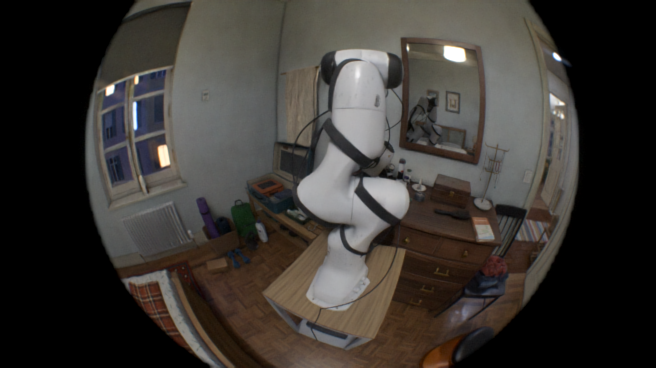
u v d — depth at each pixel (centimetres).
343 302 34.9
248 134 168.3
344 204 33.3
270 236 167.0
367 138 31.0
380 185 34.5
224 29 108.8
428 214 73.2
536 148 42.0
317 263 53.9
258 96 167.8
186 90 101.0
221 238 120.6
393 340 47.0
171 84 92.5
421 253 67.5
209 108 126.3
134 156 66.6
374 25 102.1
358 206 32.9
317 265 52.9
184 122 107.2
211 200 140.4
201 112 120.2
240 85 147.3
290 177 182.8
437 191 82.6
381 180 36.0
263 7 130.5
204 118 124.2
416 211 77.2
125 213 43.4
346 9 110.4
